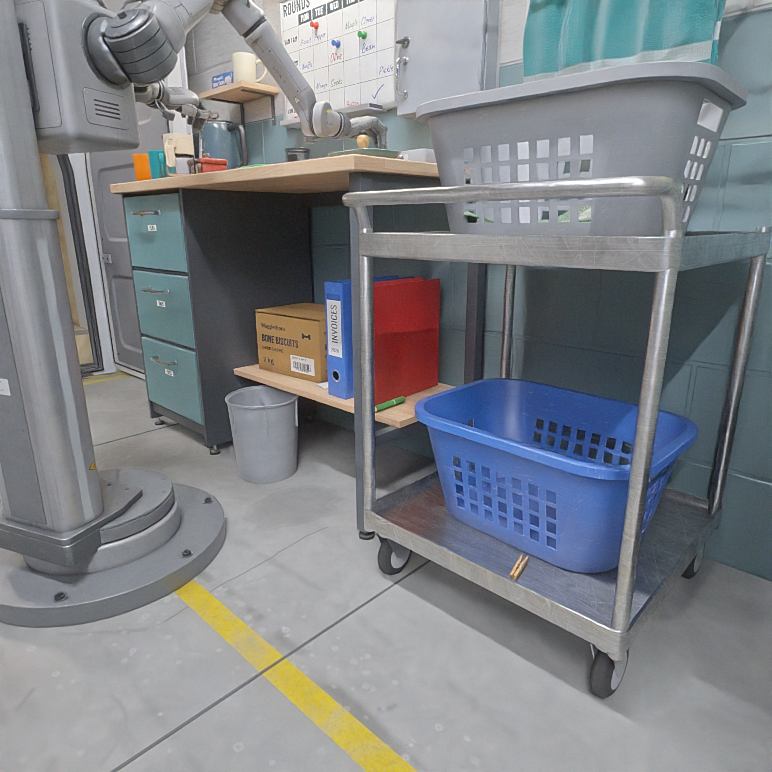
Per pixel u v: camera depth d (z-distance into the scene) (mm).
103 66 1017
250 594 1167
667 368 1261
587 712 883
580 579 967
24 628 1072
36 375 1023
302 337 1692
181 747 827
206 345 1782
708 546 1278
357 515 1363
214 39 2180
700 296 1184
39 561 1161
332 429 2101
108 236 2657
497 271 1514
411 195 834
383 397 1480
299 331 1696
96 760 807
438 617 1097
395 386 1512
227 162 1775
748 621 1082
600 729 853
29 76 994
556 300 1413
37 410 1040
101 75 1041
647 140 762
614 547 958
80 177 2770
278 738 840
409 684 938
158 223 1766
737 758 806
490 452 1014
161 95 1258
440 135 959
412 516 1178
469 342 1553
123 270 2607
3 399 1060
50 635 1053
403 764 799
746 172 1085
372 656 999
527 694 917
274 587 1189
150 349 2006
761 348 1127
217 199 1716
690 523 1146
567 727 857
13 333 1004
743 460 1192
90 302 2890
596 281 1332
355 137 1486
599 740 835
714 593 1164
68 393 1074
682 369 1239
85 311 2937
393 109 1646
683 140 776
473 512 1185
